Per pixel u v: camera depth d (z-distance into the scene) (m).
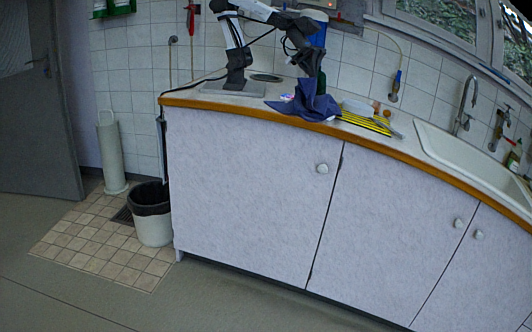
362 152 0.926
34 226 1.947
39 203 2.096
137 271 1.705
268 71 1.303
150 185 1.705
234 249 1.503
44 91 1.422
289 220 1.268
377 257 1.212
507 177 0.980
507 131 0.883
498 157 1.028
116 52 1.428
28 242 1.860
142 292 1.627
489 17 0.393
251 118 0.996
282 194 1.191
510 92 0.700
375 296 1.358
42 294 1.625
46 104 1.497
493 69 0.695
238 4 0.760
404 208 1.003
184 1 1.071
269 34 1.127
